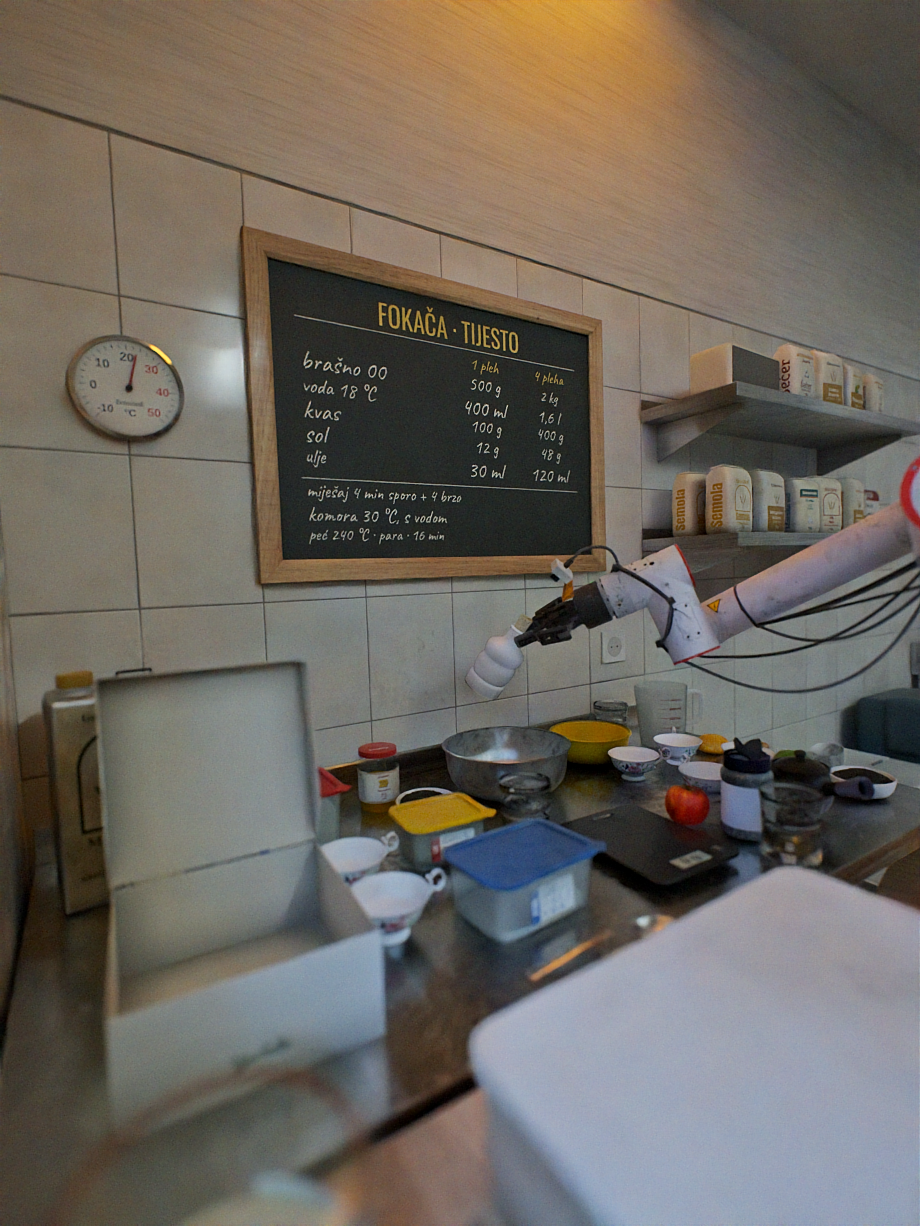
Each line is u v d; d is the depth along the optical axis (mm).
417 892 740
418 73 1229
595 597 1021
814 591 950
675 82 1629
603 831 936
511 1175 365
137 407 971
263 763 733
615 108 1518
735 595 1014
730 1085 351
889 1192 289
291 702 758
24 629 918
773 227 1886
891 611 2389
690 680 1752
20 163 895
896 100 2093
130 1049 459
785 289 1932
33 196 905
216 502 1055
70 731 771
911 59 1923
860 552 898
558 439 1438
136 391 969
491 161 1329
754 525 1526
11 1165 445
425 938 706
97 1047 556
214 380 1047
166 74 991
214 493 1053
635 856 852
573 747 1275
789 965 453
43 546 926
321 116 1128
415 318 1228
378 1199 393
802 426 1695
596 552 1502
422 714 1287
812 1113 331
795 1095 343
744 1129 323
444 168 1268
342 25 1143
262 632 1105
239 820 712
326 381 1135
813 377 1587
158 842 670
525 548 1397
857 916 513
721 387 1390
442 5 1253
